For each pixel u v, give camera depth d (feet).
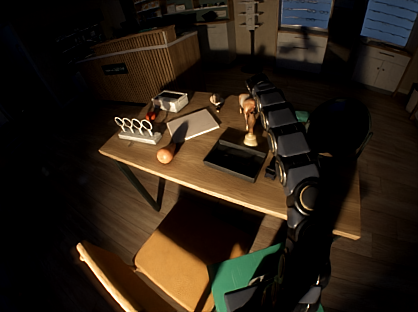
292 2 6.923
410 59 5.330
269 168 1.840
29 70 10.047
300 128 0.903
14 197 3.624
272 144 0.955
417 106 5.274
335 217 1.570
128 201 4.921
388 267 2.836
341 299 2.711
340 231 1.473
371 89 7.564
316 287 0.666
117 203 4.913
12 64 10.077
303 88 8.014
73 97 11.461
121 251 3.952
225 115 2.871
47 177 6.134
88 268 3.676
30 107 13.062
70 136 7.963
